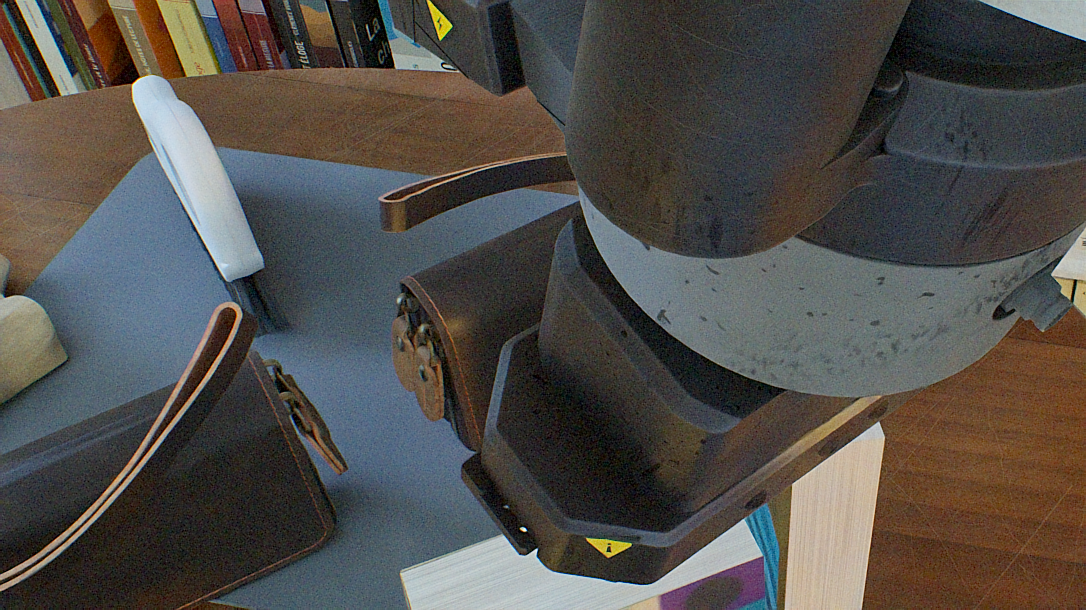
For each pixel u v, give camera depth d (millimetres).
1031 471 737
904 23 173
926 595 682
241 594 676
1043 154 180
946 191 182
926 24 172
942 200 183
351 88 974
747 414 242
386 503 715
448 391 701
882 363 222
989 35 173
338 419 755
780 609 587
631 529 267
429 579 468
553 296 259
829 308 207
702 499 269
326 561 689
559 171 745
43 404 761
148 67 1178
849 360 220
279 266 840
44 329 757
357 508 712
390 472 729
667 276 217
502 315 677
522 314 685
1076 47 181
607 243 228
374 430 749
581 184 168
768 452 277
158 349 791
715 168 153
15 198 888
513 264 683
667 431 248
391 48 1110
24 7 1144
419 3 289
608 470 272
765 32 134
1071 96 180
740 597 487
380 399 765
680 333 226
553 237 696
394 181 897
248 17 1110
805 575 562
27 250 854
